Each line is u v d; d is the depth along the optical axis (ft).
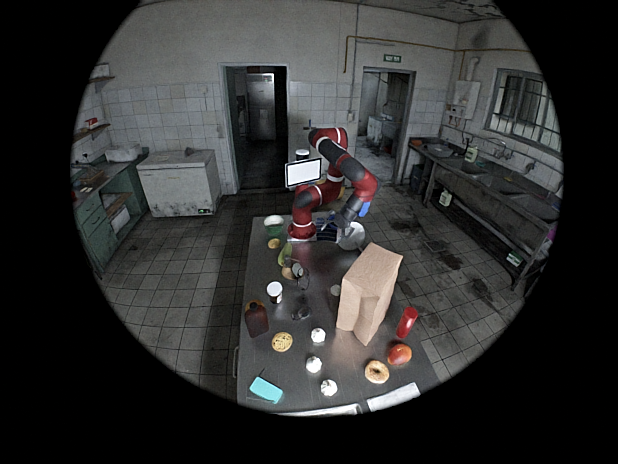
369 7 9.124
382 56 10.163
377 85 22.855
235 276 6.897
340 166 2.935
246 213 10.206
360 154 18.702
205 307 5.780
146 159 8.824
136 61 8.267
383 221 9.958
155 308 5.503
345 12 9.068
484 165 9.189
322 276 3.957
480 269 7.222
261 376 2.390
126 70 8.307
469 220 9.150
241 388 2.210
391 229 9.430
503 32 7.570
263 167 15.399
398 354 2.546
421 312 5.840
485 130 9.392
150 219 9.333
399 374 2.418
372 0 8.379
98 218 6.225
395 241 8.718
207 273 6.913
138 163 9.167
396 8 9.104
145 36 7.934
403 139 12.449
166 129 9.748
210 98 9.589
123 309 5.184
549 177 6.474
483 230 8.475
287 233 5.039
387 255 2.955
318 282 3.832
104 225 6.615
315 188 4.401
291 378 2.396
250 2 8.268
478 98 9.575
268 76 18.447
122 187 8.539
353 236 4.588
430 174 11.513
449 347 4.802
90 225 5.853
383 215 10.401
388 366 2.532
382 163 16.858
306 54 9.563
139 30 7.754
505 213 6.629
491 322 5.257
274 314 3.231
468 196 8.260
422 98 11.434
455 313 5.722
